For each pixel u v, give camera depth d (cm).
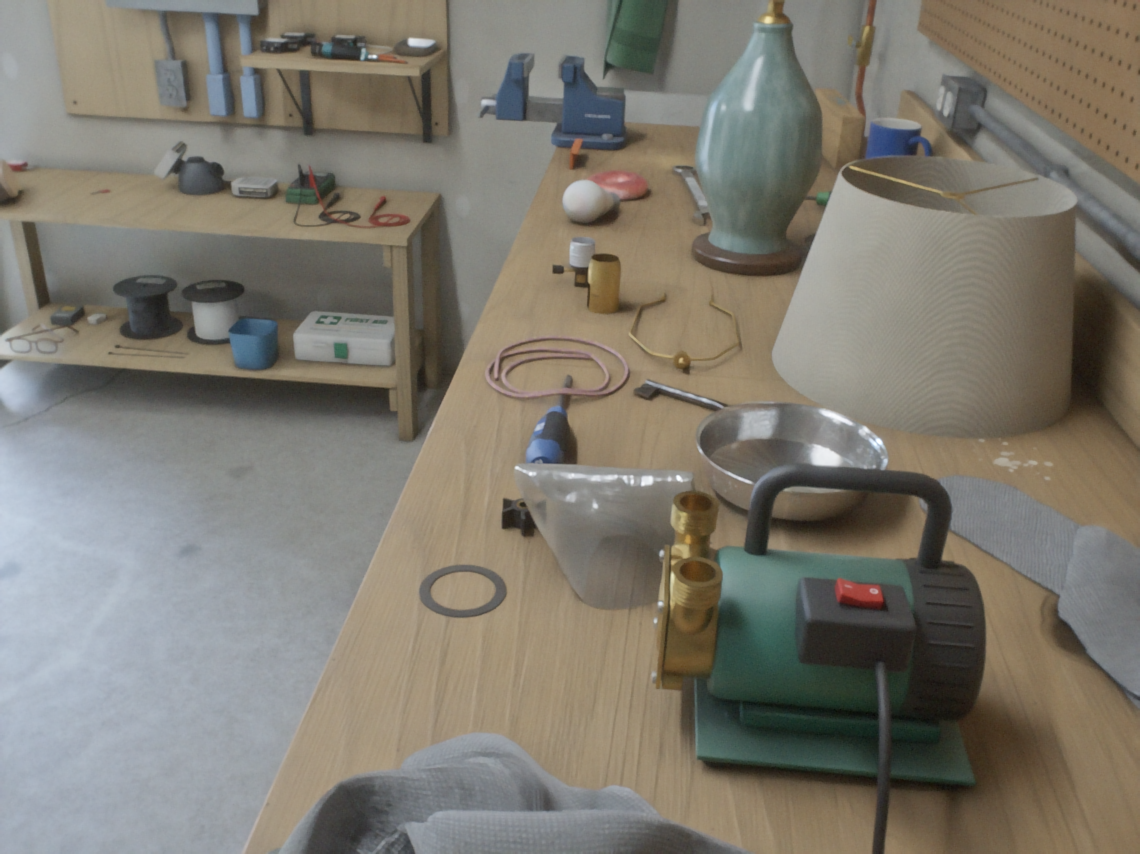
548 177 168.9
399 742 60.2
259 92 278.1
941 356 93.9
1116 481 89.8
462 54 274.4
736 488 80.7
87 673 197.1
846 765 58.3
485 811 46.2
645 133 199.3
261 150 290.7
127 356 281.5
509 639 68.5
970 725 63.2
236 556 231.5
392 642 67.8
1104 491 88.2
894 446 93.8
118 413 287.3
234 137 289.7
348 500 253.3
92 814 168.5
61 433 276.4
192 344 289.9
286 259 304.6
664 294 123.8
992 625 71.8
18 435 274.6
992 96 152.4
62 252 309.9
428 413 294.4
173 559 229.6
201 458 267.9
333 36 266.6
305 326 284.6
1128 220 105.6
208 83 275.0
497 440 91.9
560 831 45.7
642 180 160.2
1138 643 69.4
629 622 70.6
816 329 100.8
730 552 59.7
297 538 238.5
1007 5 140.4
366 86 278.5
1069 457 93.2
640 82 273.6
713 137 126.8
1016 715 64.1
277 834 54.2
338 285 306.9
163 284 294.0
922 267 92.7
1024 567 77.4
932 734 59.6
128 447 271.4
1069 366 100.4
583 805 55.8
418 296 306.2
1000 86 140.8
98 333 293.9
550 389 101.2
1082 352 108.4
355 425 286.6
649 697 64.3
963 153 156.4
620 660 67.2
